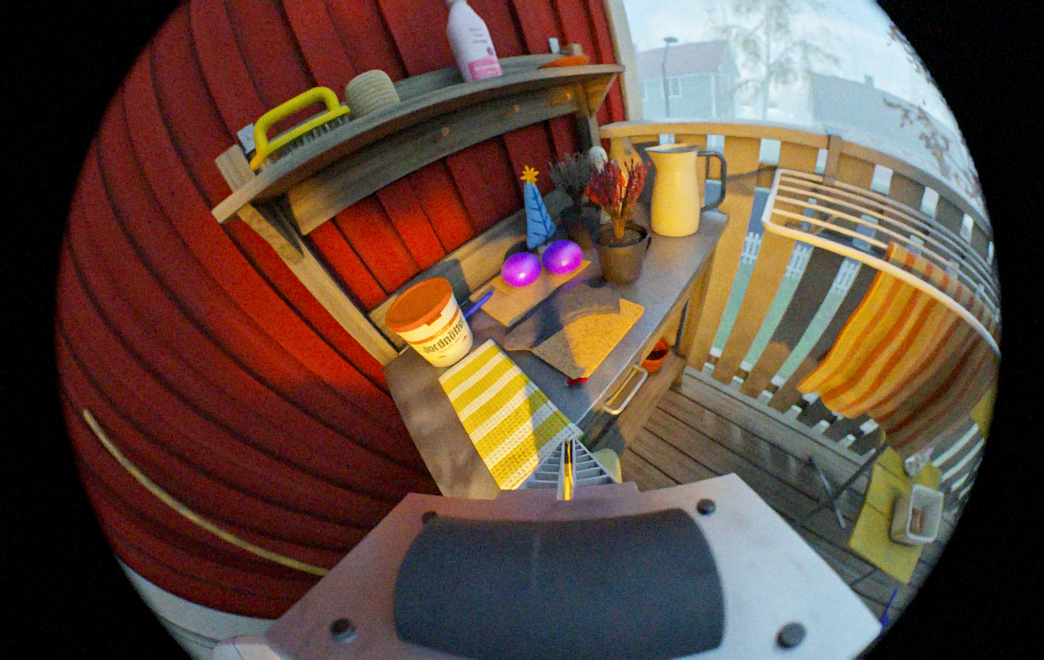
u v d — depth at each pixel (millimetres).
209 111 164
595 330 412
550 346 417
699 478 815
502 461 301
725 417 938
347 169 348
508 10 389
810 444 694
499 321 508
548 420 321
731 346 852
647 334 380
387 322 391
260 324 350
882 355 211
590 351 385
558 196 694
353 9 226
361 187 377
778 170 383
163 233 182
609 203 412
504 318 505
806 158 343
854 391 276
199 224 222
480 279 633
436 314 377
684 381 1128
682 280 439
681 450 919
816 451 662
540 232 591
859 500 433
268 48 177
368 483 671
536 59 461
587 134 654
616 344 385
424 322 371
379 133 307
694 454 886
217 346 301
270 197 255
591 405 327
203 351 278
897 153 163
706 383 1082
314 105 287
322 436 504
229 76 151
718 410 971
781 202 453
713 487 66
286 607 370
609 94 681
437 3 303
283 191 281
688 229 524
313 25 195
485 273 636
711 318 858
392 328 376
